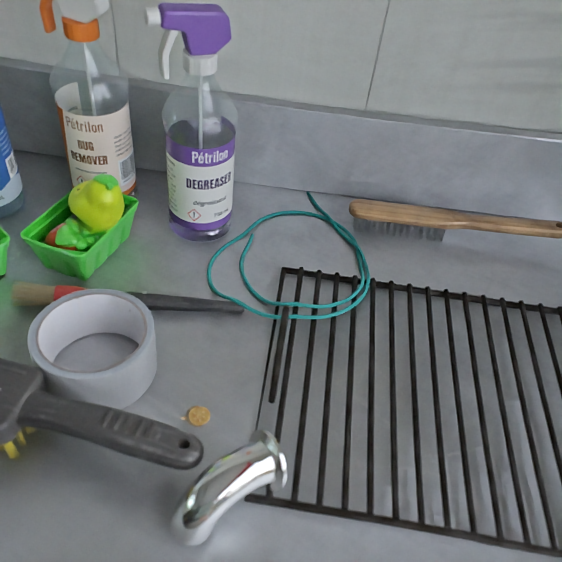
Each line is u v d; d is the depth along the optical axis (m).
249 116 0.759
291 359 0.627
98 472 0.523
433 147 0.769
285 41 0.713
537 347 0.673
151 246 0.725
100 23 0.719
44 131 0.801
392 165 0.792
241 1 0.687
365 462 0.553
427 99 0.750
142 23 0.714
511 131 0.756
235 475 0.472
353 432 0.574
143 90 0.748
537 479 0.548
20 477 0.515
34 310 0.639
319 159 0.794
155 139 0.794
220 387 0.594
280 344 0.573
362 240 0.772
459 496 0.541
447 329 0.664
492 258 0.772
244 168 0.813
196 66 0.602
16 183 0.723
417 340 0.662
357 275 0.725
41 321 0.557
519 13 0.675
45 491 0.508
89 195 0.622
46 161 0.819
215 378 0.601
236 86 0.756
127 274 0.688
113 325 0.618
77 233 0.652
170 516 0.503
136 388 0.562
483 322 0.692
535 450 0.567
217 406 0.579
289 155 0.794
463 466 0.549
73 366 0.595
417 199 0.826
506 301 0.708
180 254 0.720
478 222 0.762
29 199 0.761
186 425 0.561
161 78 0.758
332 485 0.535
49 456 0.529
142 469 0.528
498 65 0.715
